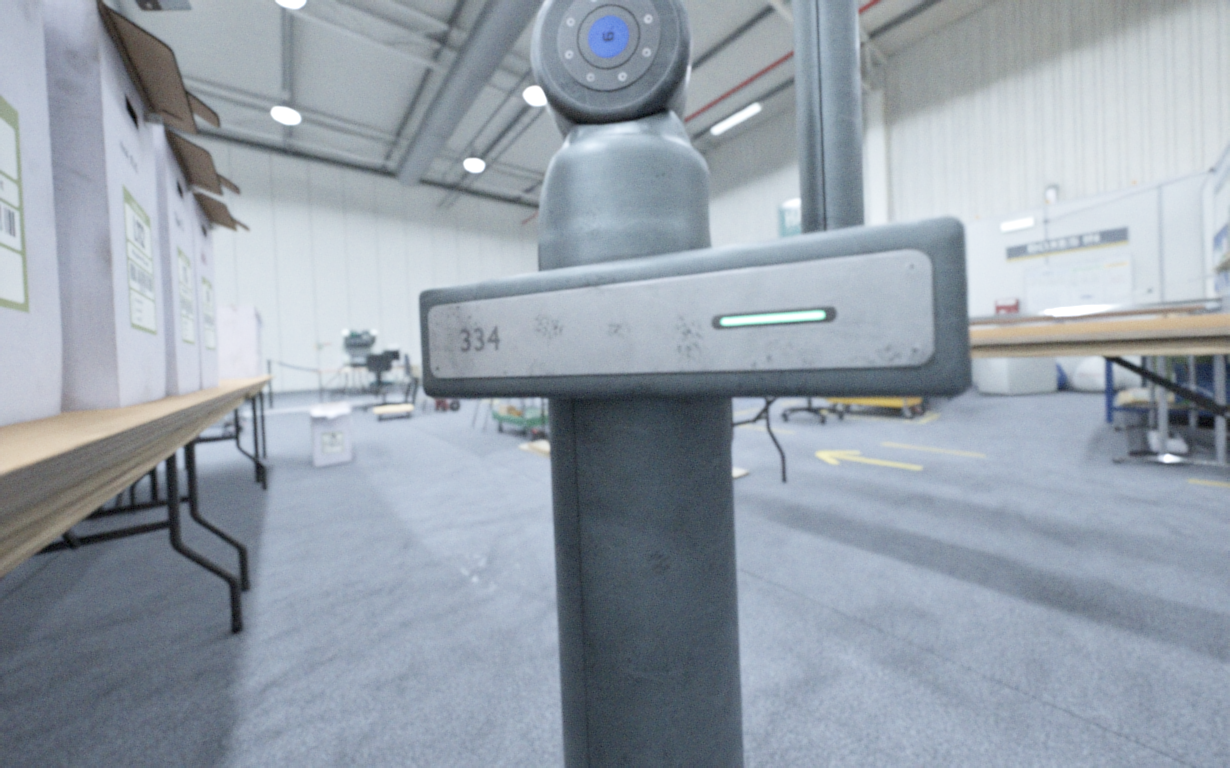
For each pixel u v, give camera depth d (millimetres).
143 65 499
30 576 1584
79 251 409
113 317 422
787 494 2121
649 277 223
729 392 210
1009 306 6244
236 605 1185
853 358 185
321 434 3204
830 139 350
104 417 327
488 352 265
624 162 290
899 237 179
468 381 274
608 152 291
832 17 347
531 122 12258
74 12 409
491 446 3655
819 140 354
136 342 485
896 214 11764
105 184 420
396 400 8580
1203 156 7830
